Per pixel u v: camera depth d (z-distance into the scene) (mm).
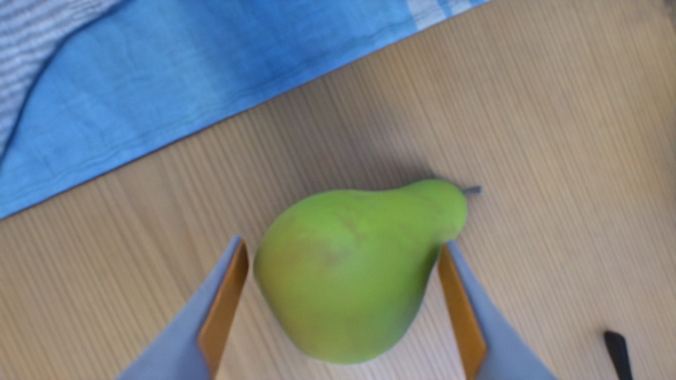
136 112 153
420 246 120
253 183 159
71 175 152
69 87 151
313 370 165
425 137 163
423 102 162
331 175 161
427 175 164
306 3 156
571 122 167
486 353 88
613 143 169
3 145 148
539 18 164
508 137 165
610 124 168
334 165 161
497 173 166
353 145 161
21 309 155
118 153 153
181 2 152
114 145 153
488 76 163
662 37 168
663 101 170
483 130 164
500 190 166
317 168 160
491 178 166
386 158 162
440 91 162
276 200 160
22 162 151
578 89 167
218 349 102
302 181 160
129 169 155
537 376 79
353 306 107
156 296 158
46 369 157
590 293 172
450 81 162
